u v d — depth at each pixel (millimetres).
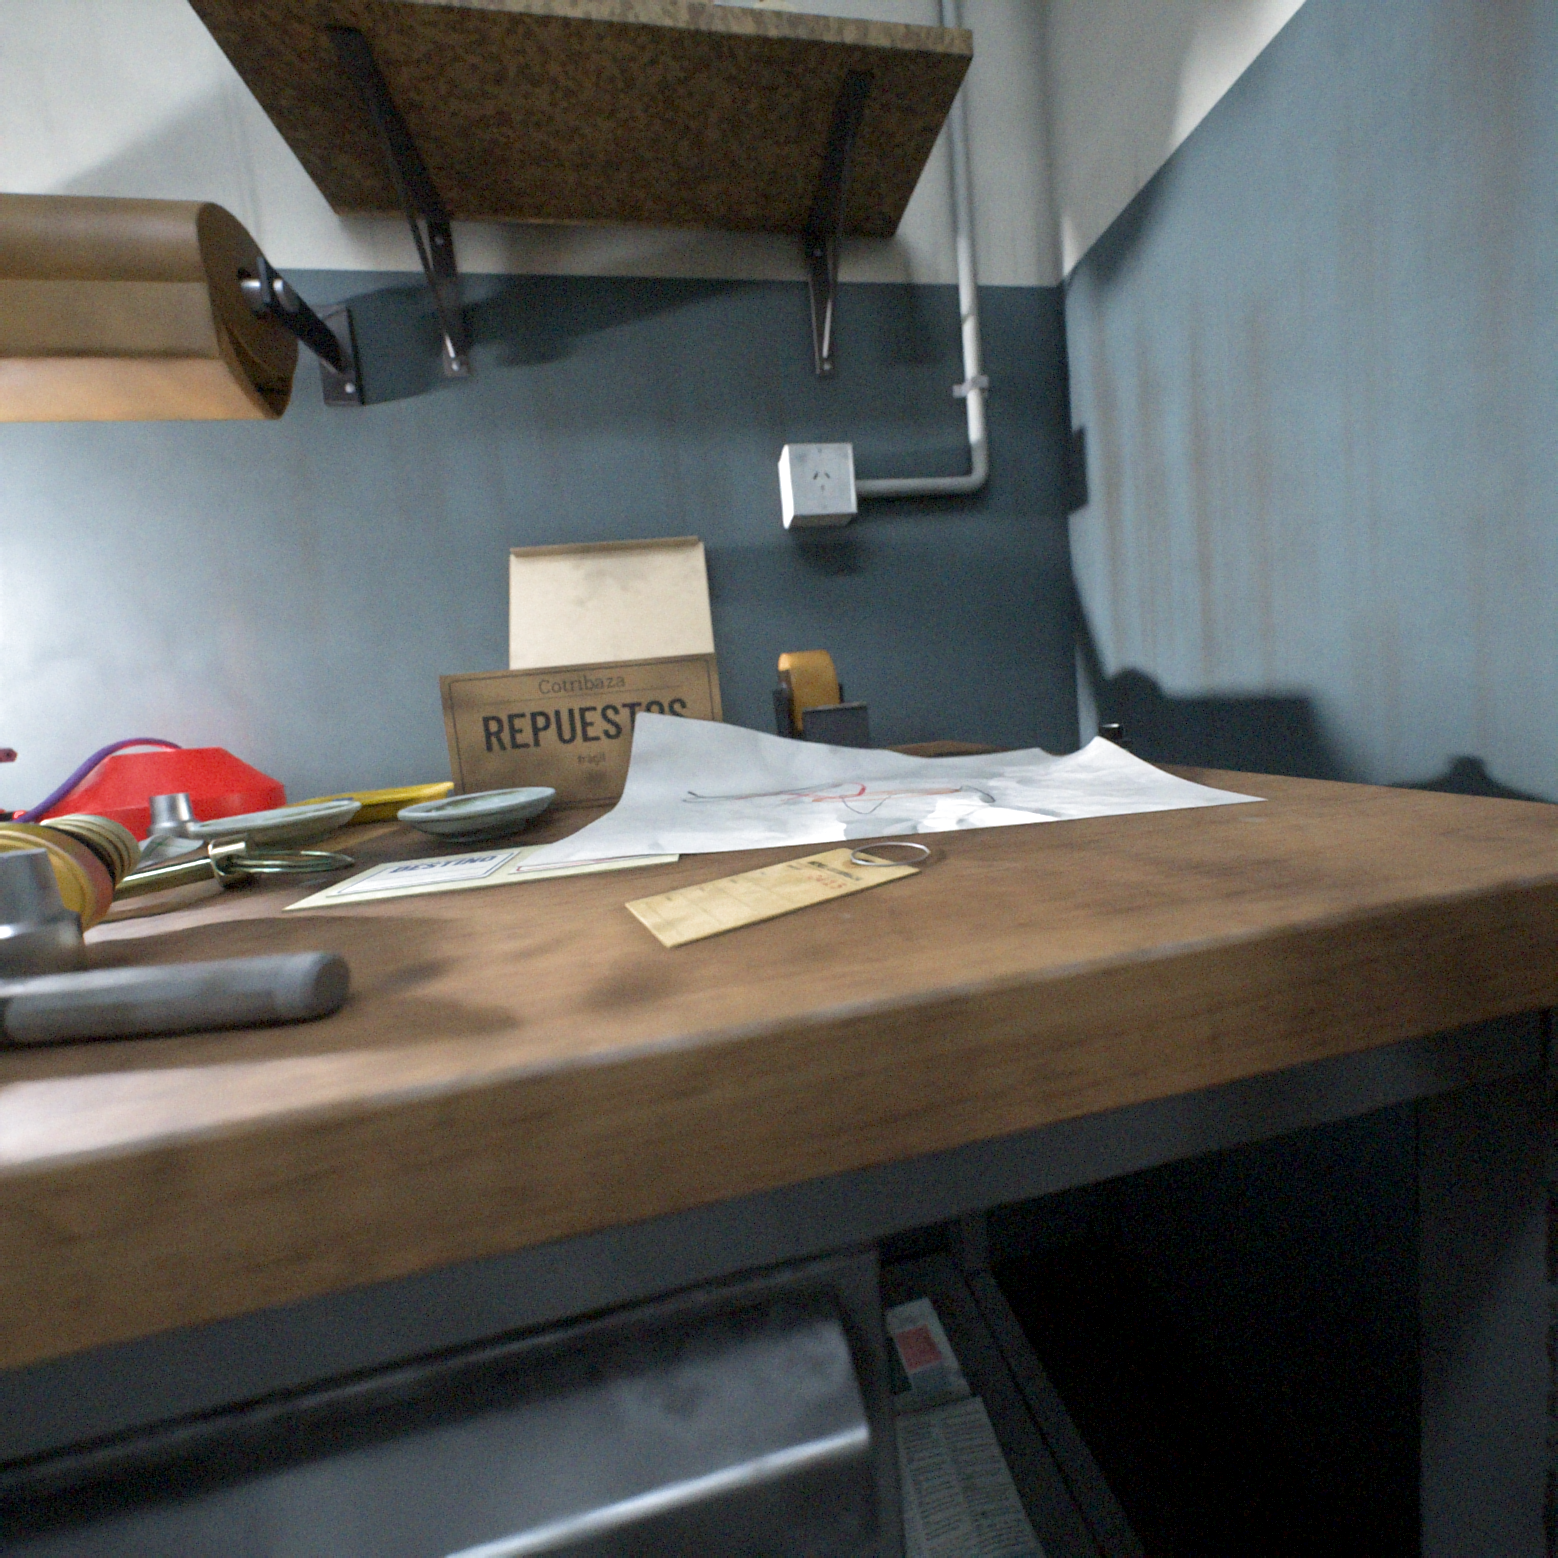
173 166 584
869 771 500
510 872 273
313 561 626
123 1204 107
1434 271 393
